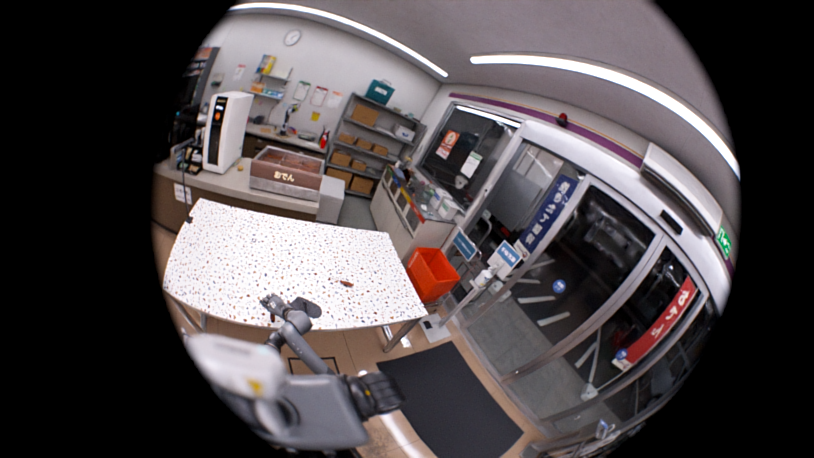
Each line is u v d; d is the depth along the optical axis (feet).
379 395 0.700
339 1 2.545
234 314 0.948
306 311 1.918
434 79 9.729
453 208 6.653
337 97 7.658
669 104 1.013
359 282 3.049
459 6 2.488
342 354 3.238
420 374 3.781
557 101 4.729
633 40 0.748
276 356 0.263
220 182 1.985
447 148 8.710
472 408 3.110
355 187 10.196
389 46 6.715
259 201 2.892
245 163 3.085
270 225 2.624
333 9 3.082
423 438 1.820
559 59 2.743
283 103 6.010
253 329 1.998
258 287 1.597
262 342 1.944
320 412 0.345
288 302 1.826
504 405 3.370
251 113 4.978
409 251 6.620
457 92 8.776
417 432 1.968
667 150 1.984
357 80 7.657
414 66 8.647
